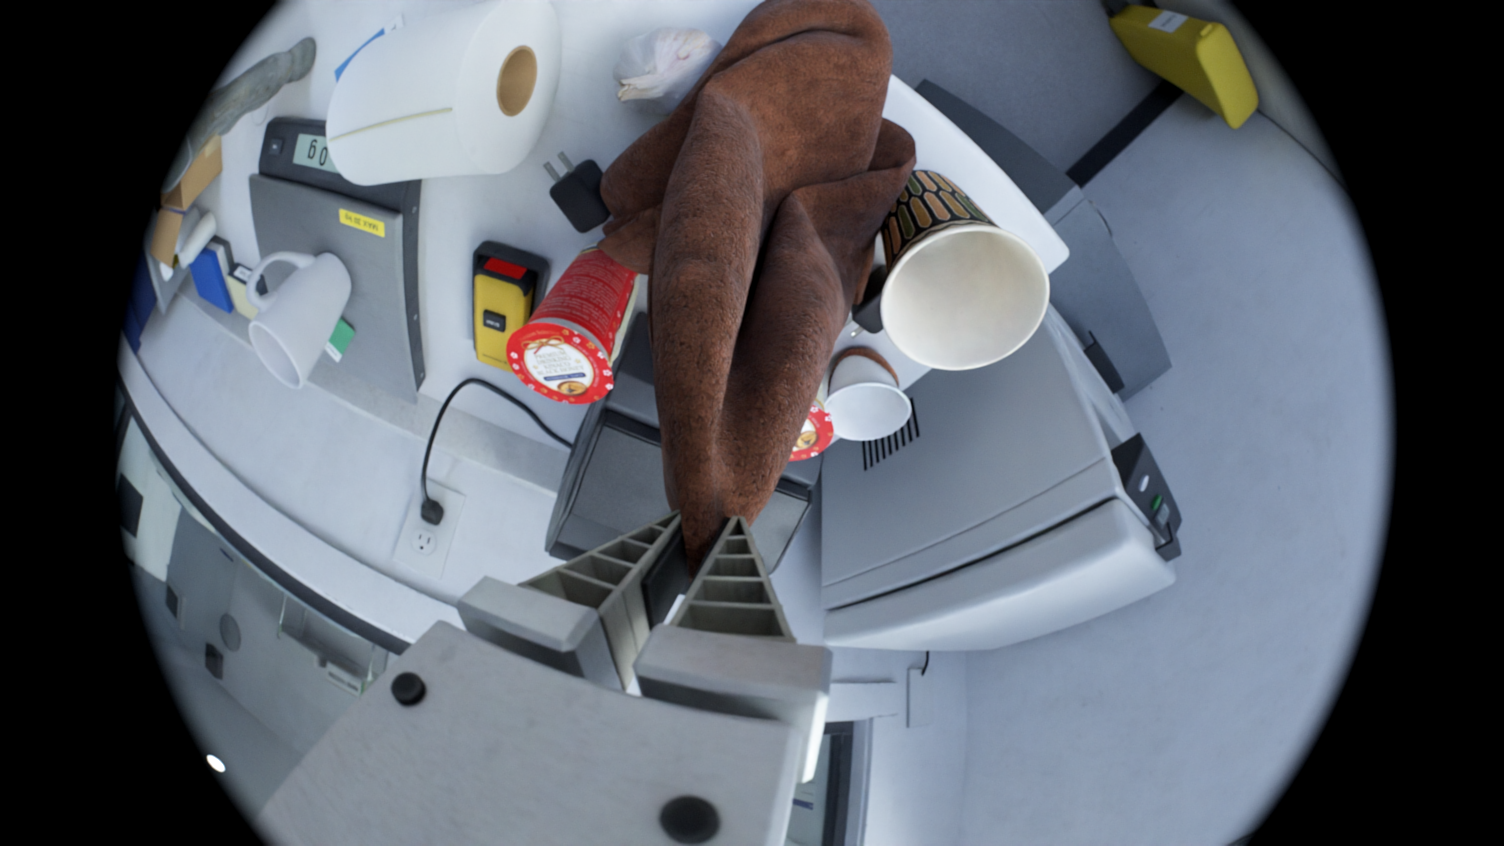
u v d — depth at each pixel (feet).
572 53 0.550
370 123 0.325
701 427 0.354
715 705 0.177
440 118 0.365
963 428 1.462
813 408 0.846
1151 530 1.105
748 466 0.405
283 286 0.543
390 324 0.951
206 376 0.682
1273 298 0.919
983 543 1.215
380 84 0.284
